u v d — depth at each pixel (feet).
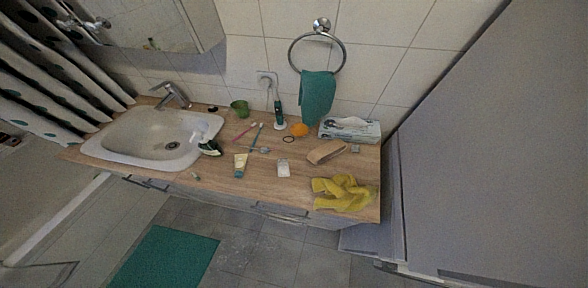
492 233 0.900
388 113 2.472
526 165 0.834
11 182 3.702
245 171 2.278
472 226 1.014
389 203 2.102
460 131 1.299
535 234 0.736
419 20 1.488
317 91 2.032
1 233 3.692
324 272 3.732
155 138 3.139
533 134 0.839
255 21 1.765
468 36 1.515
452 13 1.406
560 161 0.721
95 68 2.549
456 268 1.042
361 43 1.741
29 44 2.102
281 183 2.167
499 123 1.021
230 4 1.677
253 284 3.623
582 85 0.717
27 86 2.028
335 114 2.712
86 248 3.218
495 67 1.149
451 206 1.198
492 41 1.231
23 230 3.902
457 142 1.300
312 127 2.749
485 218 0.955
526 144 0.857
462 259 1.021
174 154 2.923
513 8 1.135
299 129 2.387
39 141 3.917
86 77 2.471
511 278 0.776
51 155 4.139
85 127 2.637
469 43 1.558
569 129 0.720
